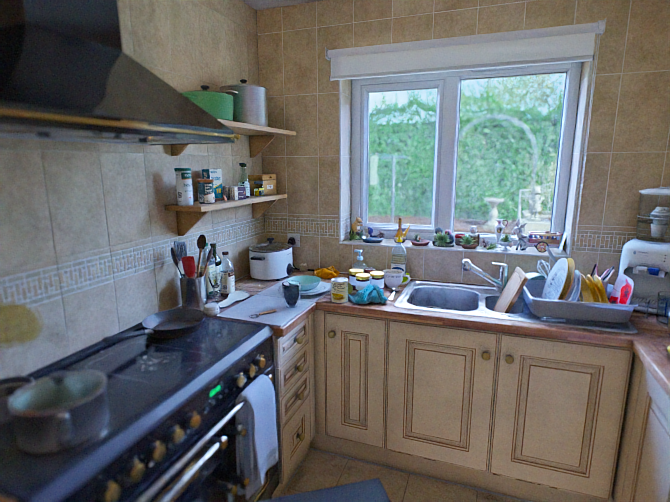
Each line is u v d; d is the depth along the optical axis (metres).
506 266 2.186
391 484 2.105
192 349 1.537
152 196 1.818
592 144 2.044
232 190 2.140
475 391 1.910
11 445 1.015
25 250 1.329
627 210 2.047
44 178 1.372
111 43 1.284
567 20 1.982
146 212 1.792
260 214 2.584
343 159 2.544
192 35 1.989
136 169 1.726
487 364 1.867
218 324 1.777
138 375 1.349
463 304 2.297
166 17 1.826
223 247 2.338
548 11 2.000
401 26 2.236
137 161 1.728
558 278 1.917
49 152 1.381
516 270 2.067
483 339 1.851
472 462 1.982
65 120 0.958
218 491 1.442
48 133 1.089
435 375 1.962
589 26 1.904
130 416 1.129
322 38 2.392
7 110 0.843
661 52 1.885
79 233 1.502
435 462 2.115
